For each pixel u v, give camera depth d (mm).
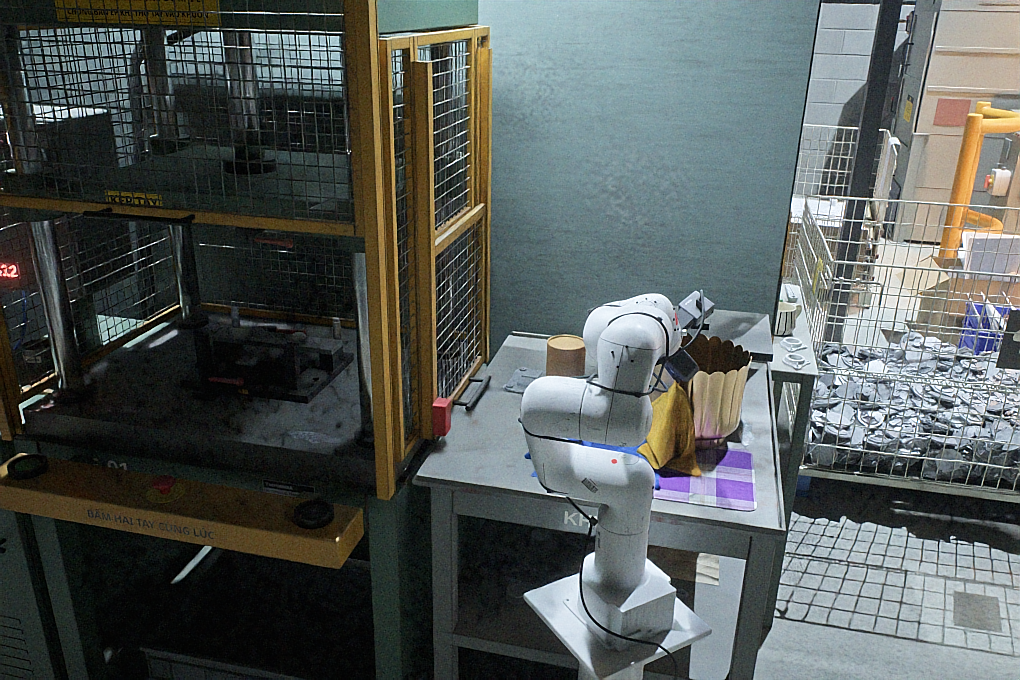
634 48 1865
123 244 2046
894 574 2661
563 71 1920
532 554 1874
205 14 1331
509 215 2076
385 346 1438
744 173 1906
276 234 2136
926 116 5918
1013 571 2686
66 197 1595
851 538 2834
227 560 2399
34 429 1750
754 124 1863
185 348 2042
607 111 1929
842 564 2704
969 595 2574
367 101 1272
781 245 1945
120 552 2155
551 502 1462
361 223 1359
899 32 7081
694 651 1606
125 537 2168
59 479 1614
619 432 1077
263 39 2063
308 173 1717
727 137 1887
